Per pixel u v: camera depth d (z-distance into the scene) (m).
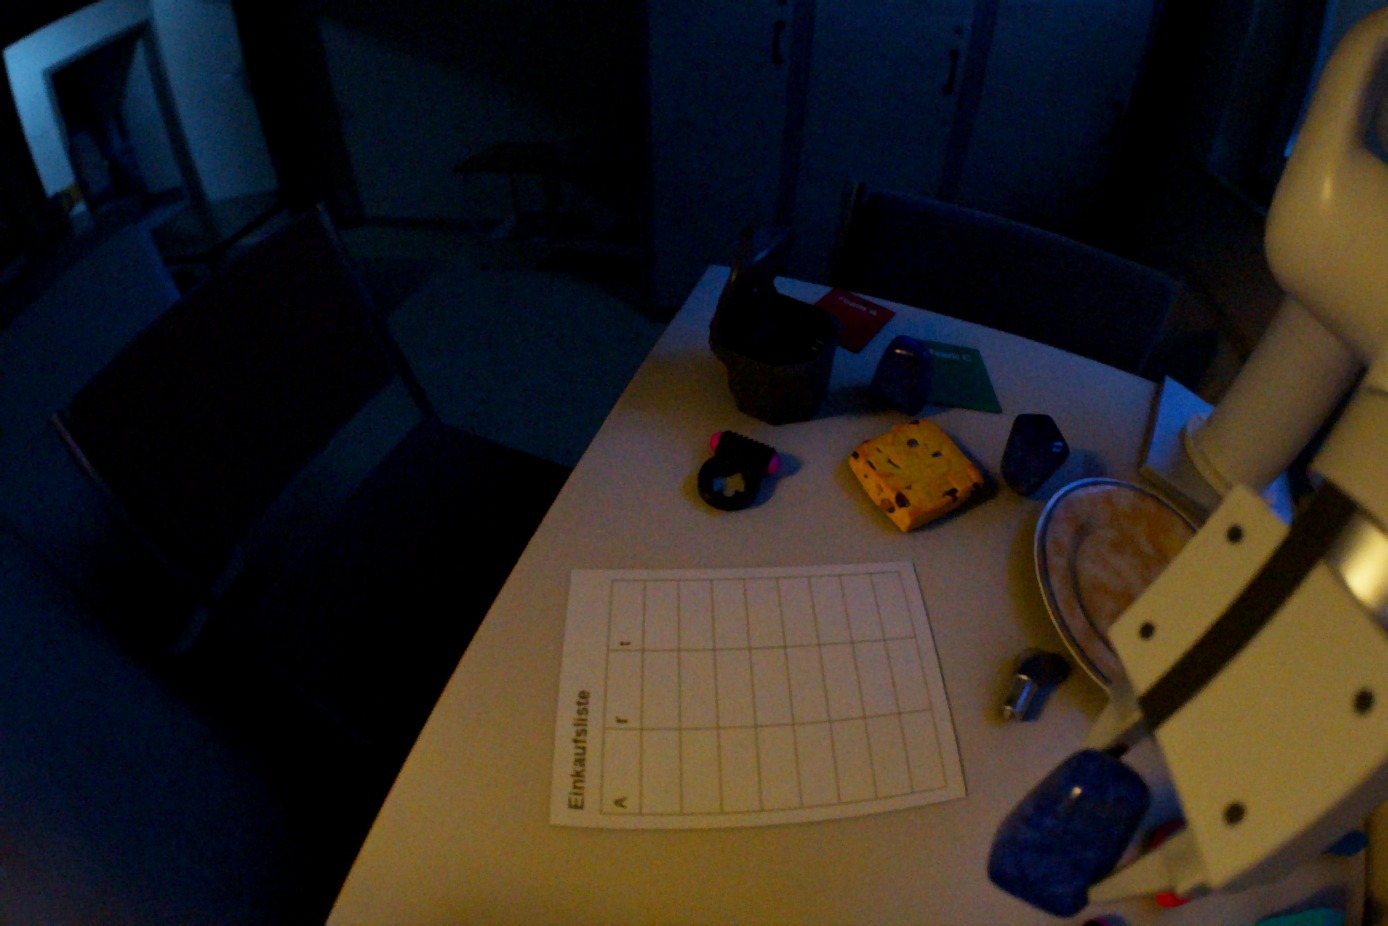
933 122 1.054
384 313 1.844
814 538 0.338
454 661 0.531
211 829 0.301
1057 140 0.962
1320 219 0.092
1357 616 0.060
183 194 3.536
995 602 0.305
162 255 1.512
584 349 1.671
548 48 1.592
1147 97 0.923
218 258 2.040
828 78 1.061
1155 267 0.938
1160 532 0.323
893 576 0.318
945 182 1.149
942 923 0.185
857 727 0.257
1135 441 0.406
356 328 0.610
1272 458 0.302
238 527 0.493
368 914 0.176
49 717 0.203
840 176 1.234
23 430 0.463
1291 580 0.081
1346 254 0.087
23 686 0.194
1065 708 0.256
